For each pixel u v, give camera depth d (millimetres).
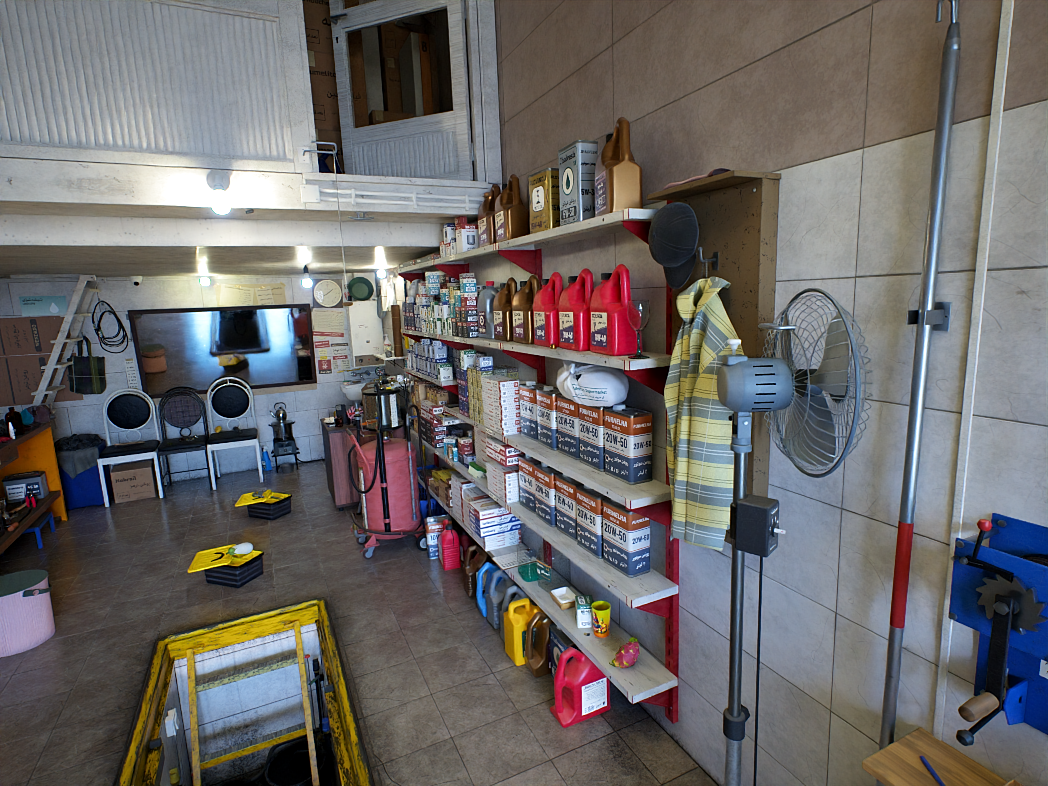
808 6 1381
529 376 3023
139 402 5440
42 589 3017
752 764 1835
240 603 3357
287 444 6144
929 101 1167
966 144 1116
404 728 2322
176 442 5399
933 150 1138
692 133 1769
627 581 2076
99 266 4079
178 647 2992
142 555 4076
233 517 4741
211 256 3638
